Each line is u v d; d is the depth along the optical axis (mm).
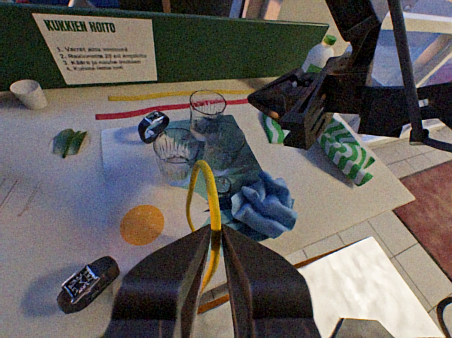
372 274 544
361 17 154
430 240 1457
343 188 479
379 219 1486
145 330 57
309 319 61
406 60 152
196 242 99
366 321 469
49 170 371
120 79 524
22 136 400
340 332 447
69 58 446
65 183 363
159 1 875
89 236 322
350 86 197
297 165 493
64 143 405
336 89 206
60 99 473
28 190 345
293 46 635
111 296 285
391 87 184
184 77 586
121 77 520
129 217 346
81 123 445
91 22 410
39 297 270
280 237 381
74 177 373
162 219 354
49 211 332
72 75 476
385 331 464
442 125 2270
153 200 371
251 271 71
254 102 288
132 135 447
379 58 3344
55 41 414
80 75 482
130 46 470
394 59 3449
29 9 365
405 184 1741
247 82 662
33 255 295
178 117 511
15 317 255
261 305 61
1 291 267
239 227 372
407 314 503
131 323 58
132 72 520
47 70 451
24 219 319
